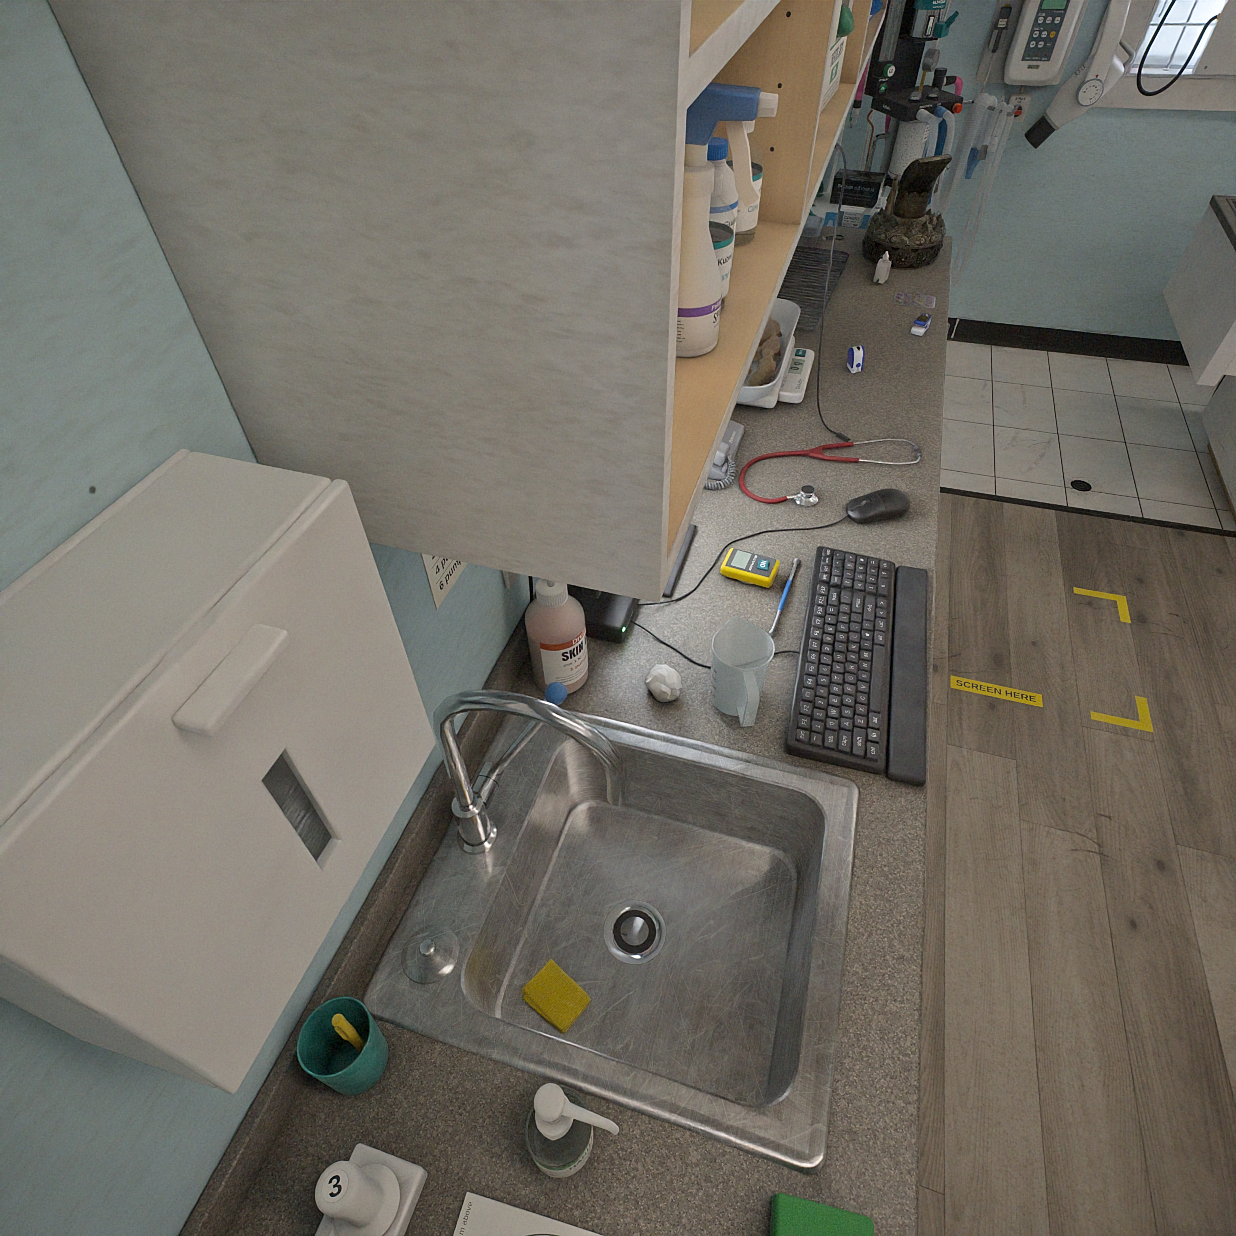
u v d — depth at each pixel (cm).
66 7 38.7
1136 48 293.9
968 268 361.1
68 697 36.9
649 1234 74.2
